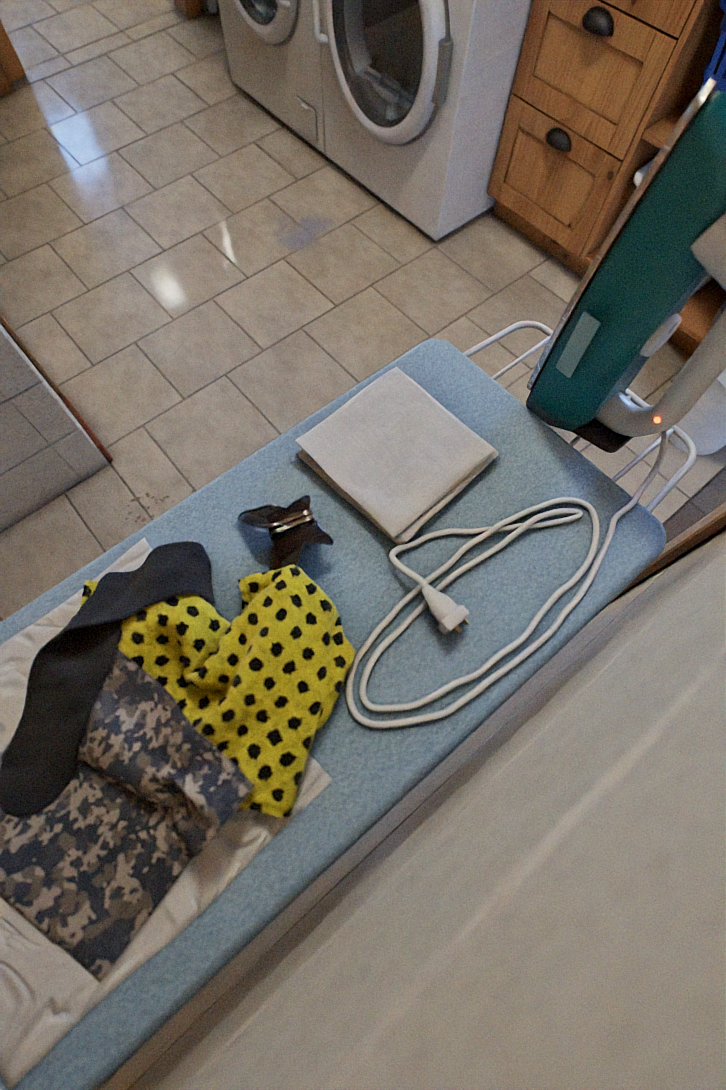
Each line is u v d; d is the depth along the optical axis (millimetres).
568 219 1746
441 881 281
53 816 420
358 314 1831
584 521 527
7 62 2298
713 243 392
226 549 515
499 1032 141
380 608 492
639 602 599
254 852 412
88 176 2122
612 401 559
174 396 1696
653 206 401
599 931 144
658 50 1309
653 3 1266
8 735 446
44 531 1511
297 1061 225
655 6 1267
